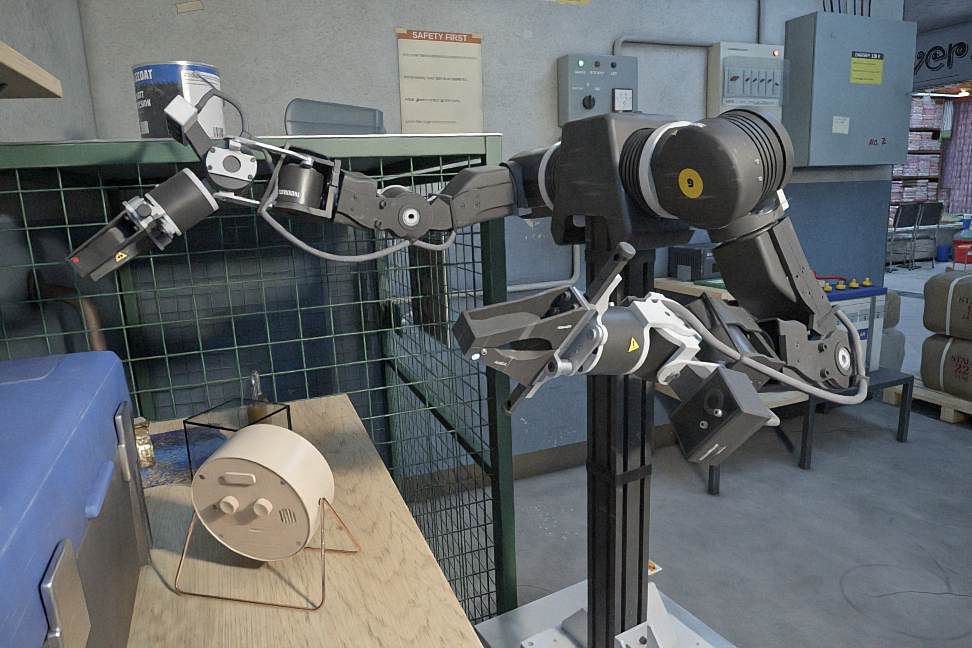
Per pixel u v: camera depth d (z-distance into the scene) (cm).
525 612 100.1
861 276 300.6
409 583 47.1
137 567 48.0
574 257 237.4
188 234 190.3
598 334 43.7
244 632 42.2
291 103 109.0
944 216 864.6
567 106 219.5
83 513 32.8
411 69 205.2
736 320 54.8
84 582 31.2
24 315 105.5
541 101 224.0
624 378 76.8
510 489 114.3
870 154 265.9
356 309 213.6
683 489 234.8
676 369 49.5
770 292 59.2
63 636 24.8
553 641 91.9
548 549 199.5
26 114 117.4
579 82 218.4
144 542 49.2
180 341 195.0
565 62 217.1
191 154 85.4
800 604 166.5
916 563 181.0
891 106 265.5
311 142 90.9
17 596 22.3
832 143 256.8
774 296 59.5
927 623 155.8
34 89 68.3
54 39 141.6
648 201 64.7
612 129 66.5
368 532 54.6
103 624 34.4
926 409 301.9
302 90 194.5
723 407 45.5
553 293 43.4
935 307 292.1
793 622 159.7
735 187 55.4
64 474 30.8
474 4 209.0
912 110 896.0
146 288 188.7
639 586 84.6
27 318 106.7
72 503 31.2
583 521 215.6
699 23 241.9
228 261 195.9
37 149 78.8
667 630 88.2
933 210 751.6
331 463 69.5
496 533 118.1
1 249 98.7
